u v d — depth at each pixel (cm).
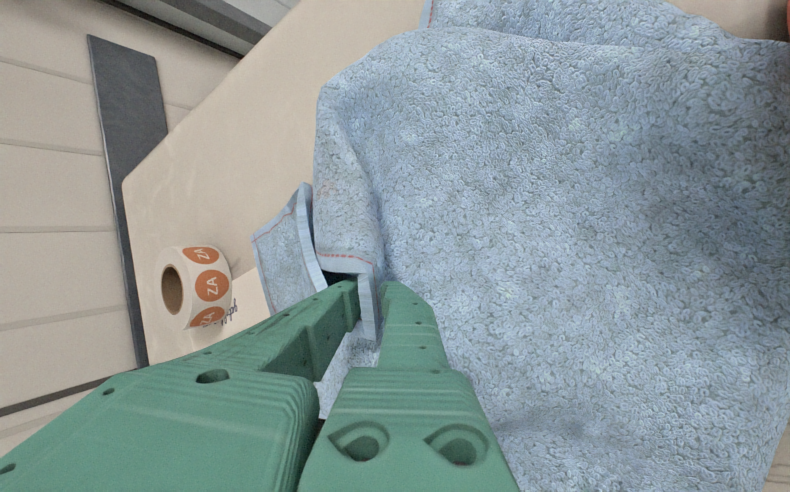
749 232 9.3
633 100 9.7
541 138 11.5
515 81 11.3
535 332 10.4
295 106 21.8
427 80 12.1
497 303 10.9
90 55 45.0
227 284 26.5
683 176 9.5
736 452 9.3
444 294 11.6
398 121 13.0
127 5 49.6
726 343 9.6
